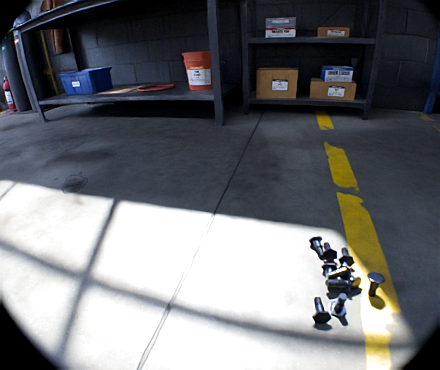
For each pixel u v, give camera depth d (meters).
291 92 1.651
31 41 2.162
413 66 1.608
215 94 1.462
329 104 1.575
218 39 1.306
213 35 1.288
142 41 2.069
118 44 2.138
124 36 2.080
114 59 2.225
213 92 1.459
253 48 1.864
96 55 2.249
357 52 1.682
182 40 1.978
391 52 1.610
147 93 1.696
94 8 1.633
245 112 1.755
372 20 1.541
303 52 1.790
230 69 2.005
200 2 1.760
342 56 1.728
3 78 2.746
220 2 1.726
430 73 1.590
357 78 1.768
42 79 2.405
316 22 1.656
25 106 2.550
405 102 1.754
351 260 0.529
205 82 1.649
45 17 1.466
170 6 1.827
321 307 0.435
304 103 1.617
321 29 1.434
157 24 1.955
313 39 1.401
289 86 1.632
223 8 1.772
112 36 2.106
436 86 1.573
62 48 2.176
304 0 1.600
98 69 1.896
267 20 1.495
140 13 1.911
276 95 1.683
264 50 1.858
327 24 1.642
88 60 2.299
